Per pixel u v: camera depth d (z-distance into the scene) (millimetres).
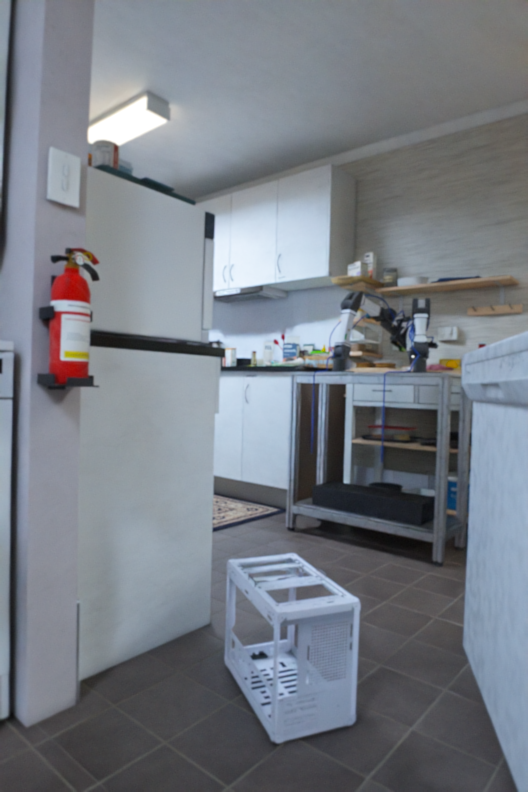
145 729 1126
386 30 2290
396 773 1011
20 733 1091
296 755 1058
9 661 1166
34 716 1126
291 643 1480
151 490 1462
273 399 3233
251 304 4125
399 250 3319
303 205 3418
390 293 3264
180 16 2239
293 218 3471
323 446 2964
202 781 977
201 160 3727
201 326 1643
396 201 3334
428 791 964
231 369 3441
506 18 2176
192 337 1613
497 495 1117
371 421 3439
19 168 1152
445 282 2937
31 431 1108
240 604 1808
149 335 1489
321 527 2851
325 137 3326
